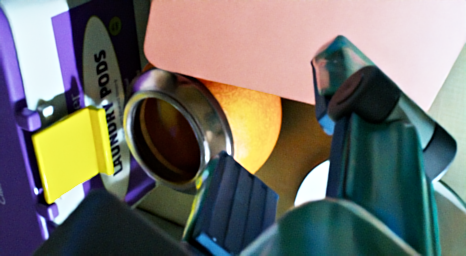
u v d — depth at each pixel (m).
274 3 0.283
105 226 0.074
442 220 0.342
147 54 0.304
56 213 0.358
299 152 0.392
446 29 0.287
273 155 0.406
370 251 0.070
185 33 0.295
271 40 0.295
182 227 0.491
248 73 0.308
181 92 0.320
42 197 0.360
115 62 0.393
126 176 0.426
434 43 0.292
